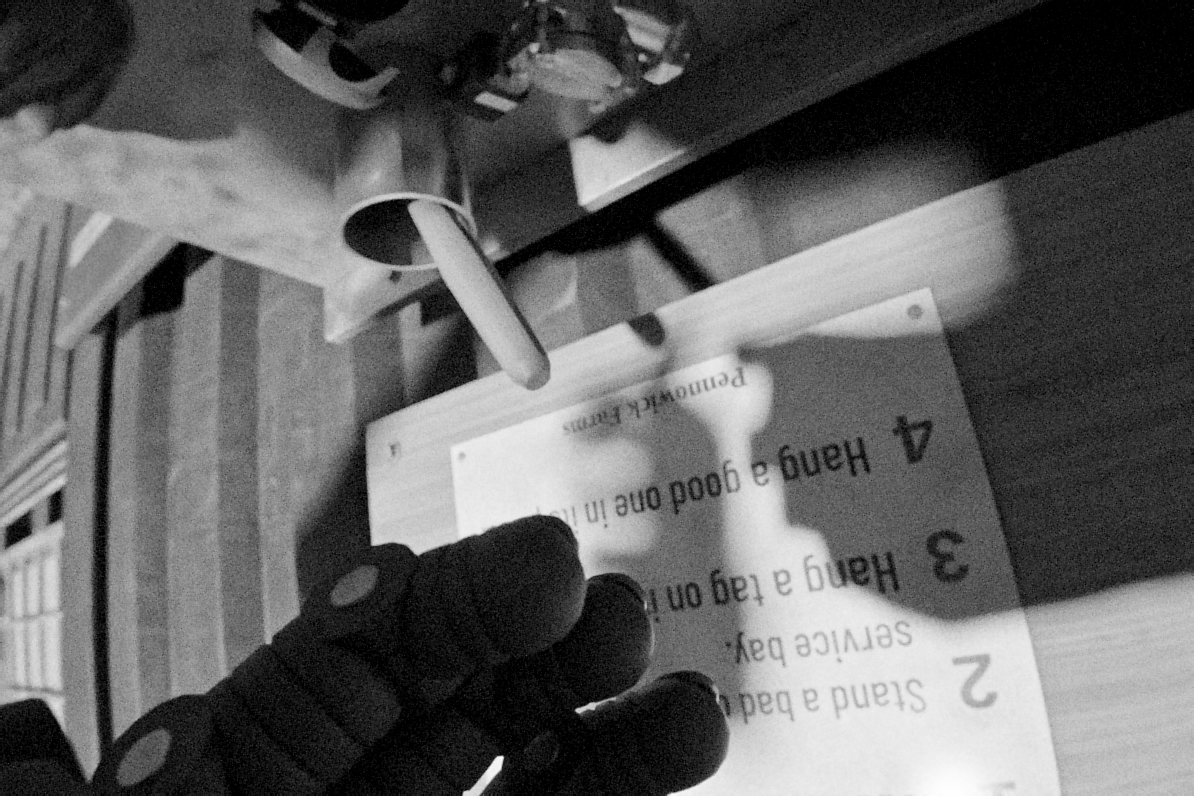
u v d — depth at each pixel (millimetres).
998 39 364
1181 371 217
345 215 295
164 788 69
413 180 291
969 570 249
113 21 249
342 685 83
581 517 355
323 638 86
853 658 268
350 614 88
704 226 462
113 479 906
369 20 249
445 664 89
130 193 376
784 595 289
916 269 279
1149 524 217
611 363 362
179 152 353
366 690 85
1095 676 219
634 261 491
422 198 306
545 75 276
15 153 316
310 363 636
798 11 330
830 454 287
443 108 316
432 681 93
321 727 81
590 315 460
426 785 98
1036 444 243
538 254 488
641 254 488
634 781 107
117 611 841
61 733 54
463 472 410
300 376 643
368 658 87
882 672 261
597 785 109
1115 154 238
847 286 295
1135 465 222
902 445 271
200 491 729
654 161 371
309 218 443
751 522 302
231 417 741
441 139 308
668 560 323
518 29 267
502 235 431
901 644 259
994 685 237
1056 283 246
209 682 669
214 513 703
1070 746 219
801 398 298
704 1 316
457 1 294
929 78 344
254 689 81
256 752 76
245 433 742
